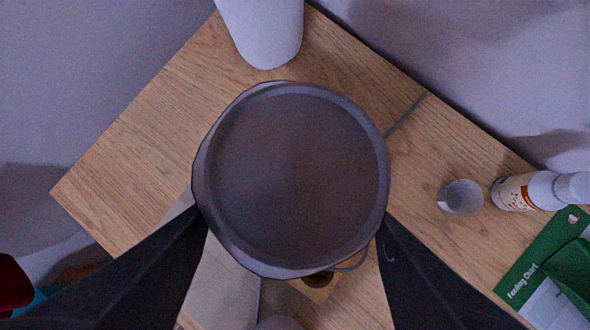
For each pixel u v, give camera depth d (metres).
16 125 0.459
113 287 0.069
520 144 0.397
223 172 0.089
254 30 0.331
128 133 0.422
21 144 0.487
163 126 0.420
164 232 0.090
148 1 0.498
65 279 0.790
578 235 0.364
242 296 0.379
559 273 0.357
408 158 0.391
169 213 0.401
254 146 0.090
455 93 0.404
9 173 0.504
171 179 0.408
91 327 0.059
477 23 0.294
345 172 0.093
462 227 0.375
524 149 0.400
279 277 0.095
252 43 0.357
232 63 0.427
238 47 0.397
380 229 0.108
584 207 0.369
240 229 0.088
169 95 0.426
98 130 0.600
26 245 0.655
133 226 0.402
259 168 0.090
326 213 0.091
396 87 0.406
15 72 0.409
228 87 0.422
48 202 0.622
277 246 0.088
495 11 0.272
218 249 0.390
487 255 0.368
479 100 0.383
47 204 0.623
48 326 0.056
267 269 0.087
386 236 0.100
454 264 0.369
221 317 0.377
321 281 0.355
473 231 0.373
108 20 0.465
